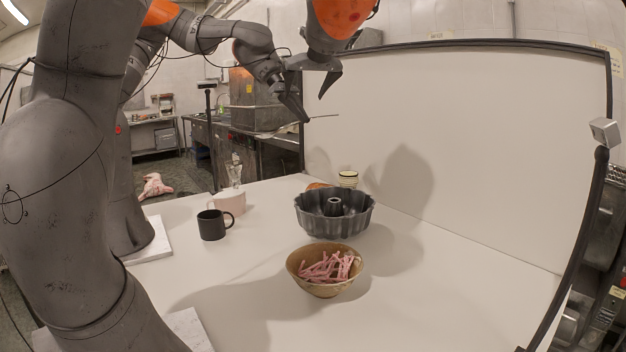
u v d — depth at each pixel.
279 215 1.047
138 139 5.465
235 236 0.892
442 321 0.507
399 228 0.922
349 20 0.494
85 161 0.209
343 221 0.812
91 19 0.181
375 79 1.030
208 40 0.786
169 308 0.554
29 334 0.928
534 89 0.566
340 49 0.583
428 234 0.870
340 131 1.260
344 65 1.151
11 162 0.140
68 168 0.186
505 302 0.524
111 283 0.239
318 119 1.378
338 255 0.679
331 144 1.332
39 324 0.572
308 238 0.879
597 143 0.440
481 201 0.768
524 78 0.583
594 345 0.506
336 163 1.328
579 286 0.776
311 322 0.537
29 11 2.454
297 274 0.634
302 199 0.987
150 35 0.784
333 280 0.606
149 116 5.459
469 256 0.727
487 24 1.267
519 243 0.673
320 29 0.527
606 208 0.587
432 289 0.611
